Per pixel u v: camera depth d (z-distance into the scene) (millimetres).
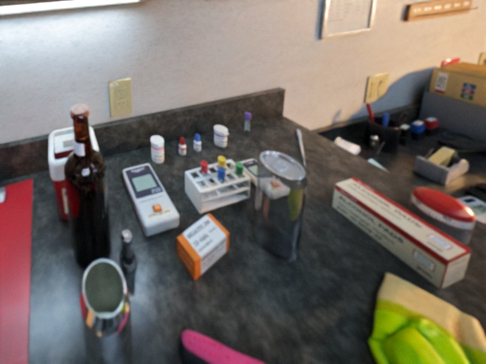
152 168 576
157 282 358
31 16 540
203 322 312
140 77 632
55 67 573
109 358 254
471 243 377
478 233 390
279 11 700
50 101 586
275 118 738
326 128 821
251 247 394
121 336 255
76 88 595
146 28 611
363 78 838
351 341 287
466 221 367
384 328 285
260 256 381
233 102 695
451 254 323
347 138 841
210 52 669
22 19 536
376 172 519
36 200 512
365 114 876
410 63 884
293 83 764
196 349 279
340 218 429
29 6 451
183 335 291
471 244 376
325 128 822
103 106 622
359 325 300
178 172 559
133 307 332
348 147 752
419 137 799
